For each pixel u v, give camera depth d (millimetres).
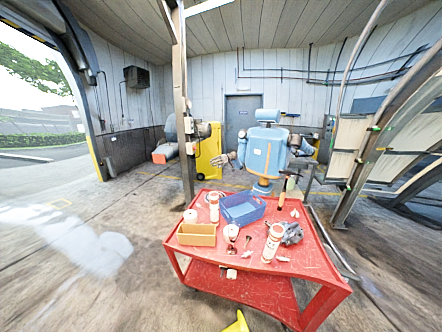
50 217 1524
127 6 1714
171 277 934
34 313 789
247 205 900
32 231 1342
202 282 774
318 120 3276
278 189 1849
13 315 808
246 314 689
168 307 725
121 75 2815
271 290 687
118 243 1213
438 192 1984
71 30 1701
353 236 1161
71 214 1570
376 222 1328
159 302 749
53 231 1309
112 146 2930
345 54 2528
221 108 4051
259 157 1094
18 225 1453
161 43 2696
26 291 886
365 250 1034
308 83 3022
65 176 2928
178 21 1071
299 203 866
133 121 3528
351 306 739
